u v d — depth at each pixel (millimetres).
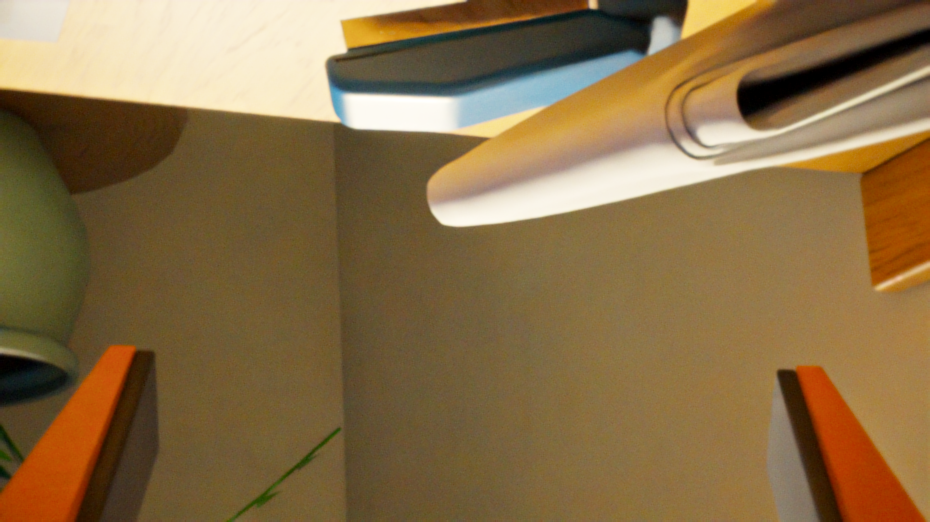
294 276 1711
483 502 1417
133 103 1218
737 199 1129
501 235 1421
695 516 1148
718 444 1130
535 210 634
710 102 546
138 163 1323
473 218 630
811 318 1053
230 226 1701
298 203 1733
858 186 1022
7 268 1152
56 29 731
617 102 588
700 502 1143
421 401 1536
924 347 963
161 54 797
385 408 1605
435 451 1504
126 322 1639
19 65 801
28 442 1579
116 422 181
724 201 1142
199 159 1707
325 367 1698
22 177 1179
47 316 1179
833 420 183
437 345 1515
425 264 1549
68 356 1189
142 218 1671
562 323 1322
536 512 1338
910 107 646
